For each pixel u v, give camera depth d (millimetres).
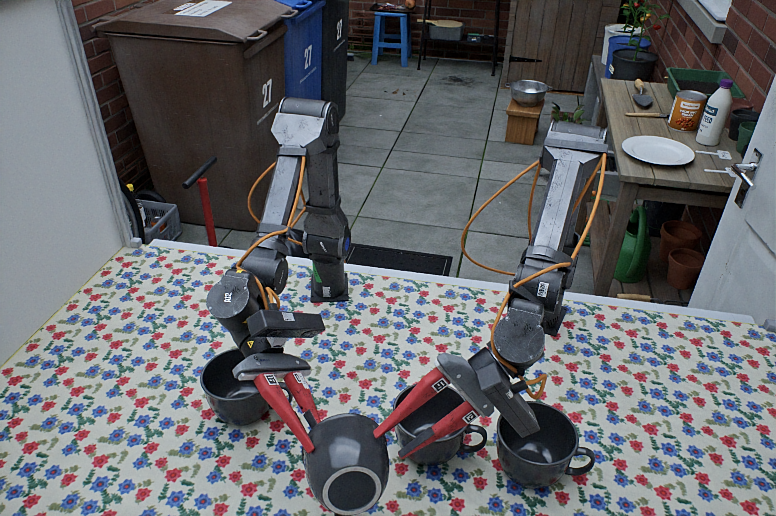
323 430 782
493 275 2873
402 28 5316
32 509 848
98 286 1267
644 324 1196
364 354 1113
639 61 3484
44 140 1109
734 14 2542
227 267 1331
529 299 749
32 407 998
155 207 3063
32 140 1080
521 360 693
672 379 1074
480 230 3202
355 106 4654
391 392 1038
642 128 2152
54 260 1174
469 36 5321
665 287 2318
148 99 2799
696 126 2127
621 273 2323
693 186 1820
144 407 1002
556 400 1029
